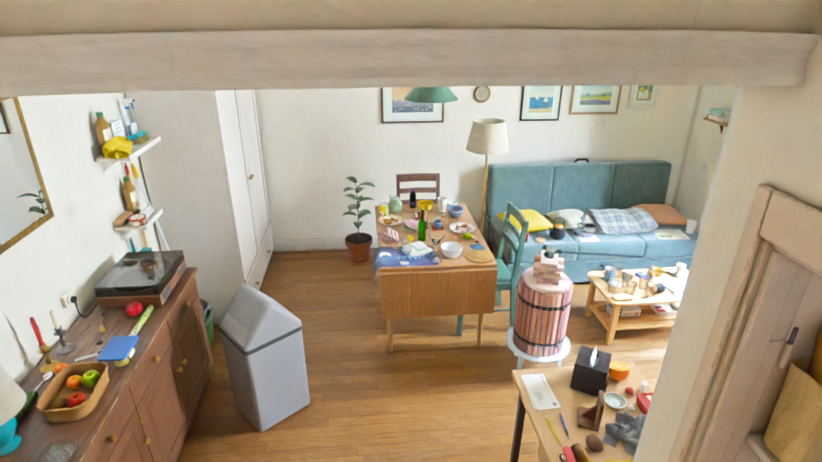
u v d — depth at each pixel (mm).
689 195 5013
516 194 4824
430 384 3307
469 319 3997
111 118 2970
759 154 744
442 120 4663
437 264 3295
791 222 672
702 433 905
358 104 4547
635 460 1137
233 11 573
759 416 960
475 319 3996
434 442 2861
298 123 4572
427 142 4760
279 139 4619
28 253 2179
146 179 3378
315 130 4614
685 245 4364
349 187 4610
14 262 2086
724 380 850
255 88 600
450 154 4832
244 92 4011
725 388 848
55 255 2377
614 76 632
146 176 3369
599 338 3759
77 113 2605
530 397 2182
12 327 2055
